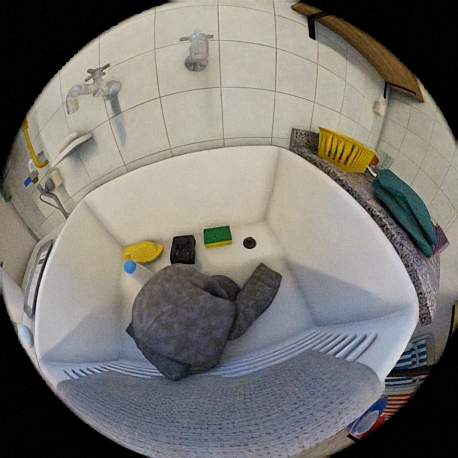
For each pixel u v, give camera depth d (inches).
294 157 11.23
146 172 11.17
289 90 8.37
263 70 6.43
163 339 5.67
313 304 11.40
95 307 7.98
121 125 7.25
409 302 2.26
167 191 13.53
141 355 8.44
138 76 4.06
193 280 10.82
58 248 5.11
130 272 11.02
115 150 8.87
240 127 11.63
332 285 8.97
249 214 19.35
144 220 15.09
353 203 6.60
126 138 8.57
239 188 15.87
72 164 6.52
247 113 10.45
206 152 11.92
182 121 9.62
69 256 6.45
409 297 2.37
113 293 11.75
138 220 14.76
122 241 16.07
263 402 2.27
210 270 15.52
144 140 9.65
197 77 6.32
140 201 13.15
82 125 4.42
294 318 11.60
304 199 11.31
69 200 9.06
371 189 8.22
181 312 7.78
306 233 11.90
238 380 4.59
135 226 15.20
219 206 17.03
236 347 10.12
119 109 5.85
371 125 10.72
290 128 12.39
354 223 6.62
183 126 10.07
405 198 4.21
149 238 17.37
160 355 5.37
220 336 7.32
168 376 4.20
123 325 10.28
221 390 3.59
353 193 7.98
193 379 4.53
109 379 2.29
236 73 6.62
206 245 16.85
